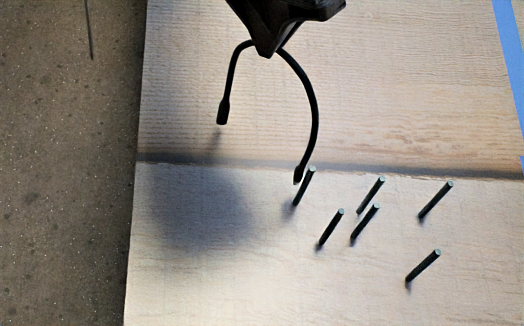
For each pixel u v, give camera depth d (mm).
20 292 1311
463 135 692
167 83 680
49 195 1413
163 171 633
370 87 708
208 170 639
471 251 631
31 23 1616
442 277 615
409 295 603
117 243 1380
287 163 652
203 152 647
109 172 1454
